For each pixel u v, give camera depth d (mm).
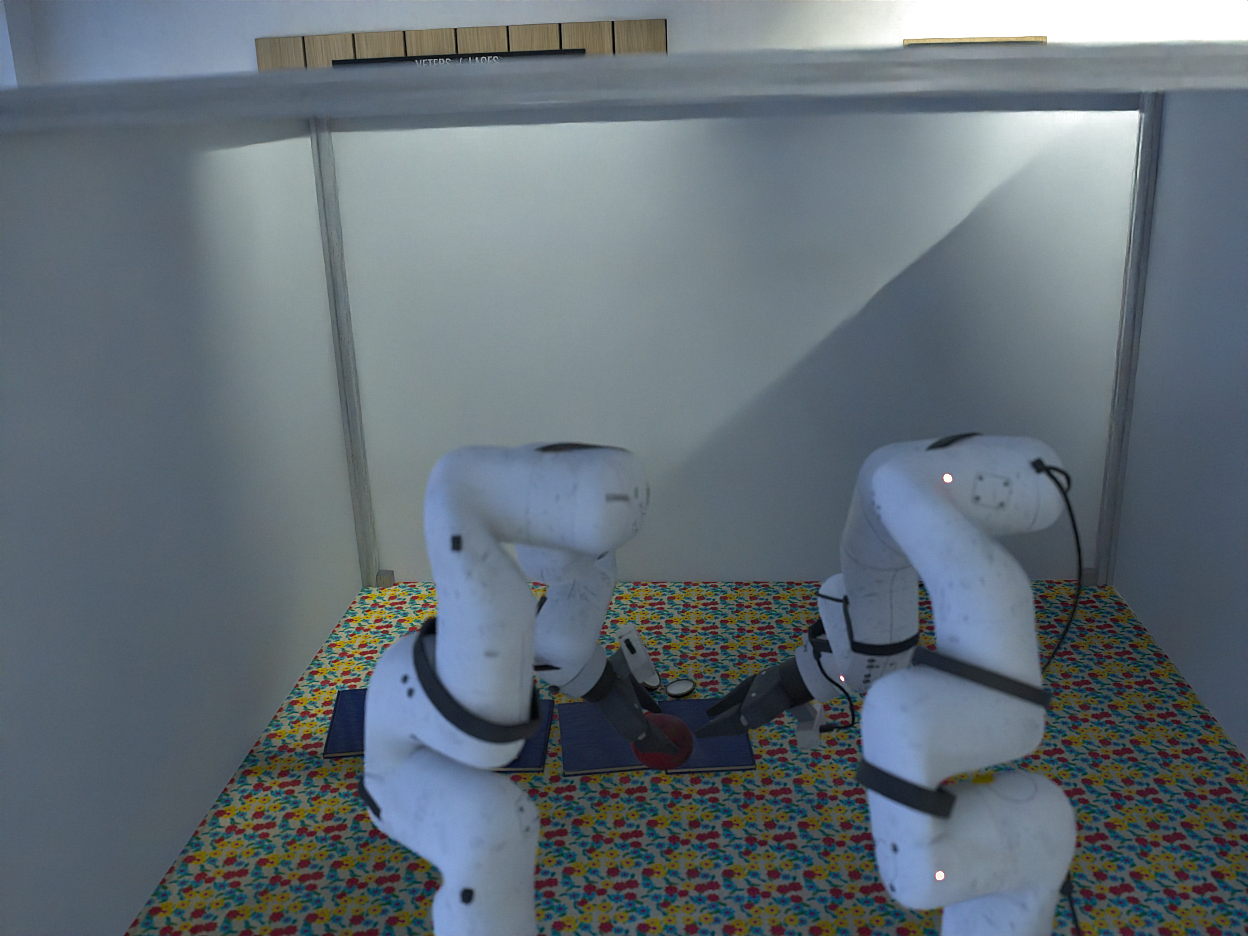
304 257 1958
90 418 1275
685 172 1990
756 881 1389
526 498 960
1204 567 1733
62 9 2648
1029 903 948
